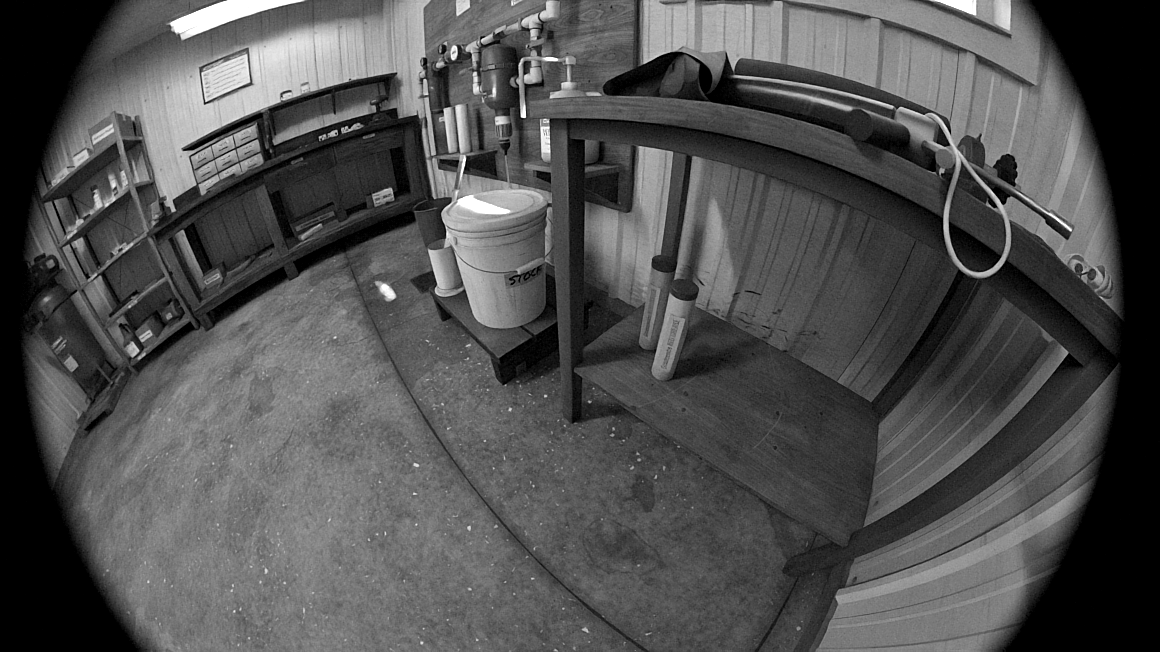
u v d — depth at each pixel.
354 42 1.437
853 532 0.290
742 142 0.237
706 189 0.751
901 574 0.170
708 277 0.879
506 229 0.733
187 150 0.738
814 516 0.349
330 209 1.860
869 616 0.166
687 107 0.238
